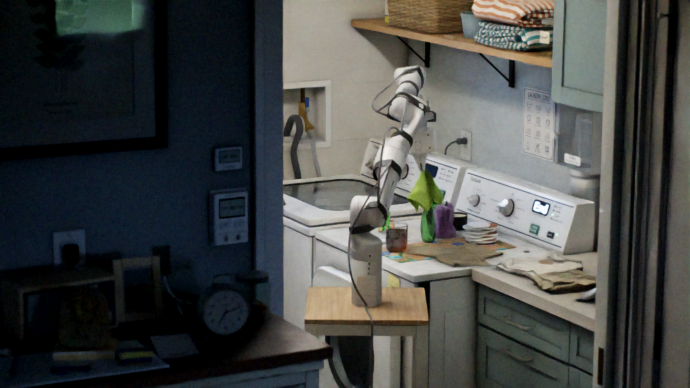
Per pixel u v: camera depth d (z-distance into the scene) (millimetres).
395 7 6475
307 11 6677
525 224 5843
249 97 3664
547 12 5799
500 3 5859
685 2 4022
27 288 3311
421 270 5435
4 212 3449
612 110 4204
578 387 5035
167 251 3636
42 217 3490
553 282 5173
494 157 6433
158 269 3503
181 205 3635
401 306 5098
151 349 3212
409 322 4959
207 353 3281
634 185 4203
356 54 6818
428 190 5739
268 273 3753
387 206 5064
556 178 6085
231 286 3353
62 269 3526
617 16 4151
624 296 4274
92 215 3542
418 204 5736
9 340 3357
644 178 4191
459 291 5468
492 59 6382
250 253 3736
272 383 3308
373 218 5025
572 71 5373
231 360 3239
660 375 4241
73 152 3467
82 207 3528
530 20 5778
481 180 6121
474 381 5564
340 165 6879
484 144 6486
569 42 5373
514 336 5317
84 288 3275
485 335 5467
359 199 5054
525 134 6225
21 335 3321
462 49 6562
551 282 5180
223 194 3650
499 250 5702
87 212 3535
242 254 3727
